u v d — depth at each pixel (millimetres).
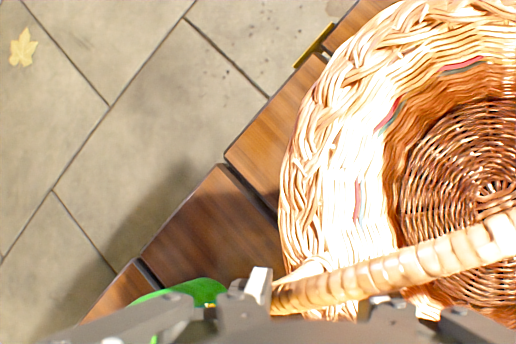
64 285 1555
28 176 1612
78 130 1539
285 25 1313
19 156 1628
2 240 1656
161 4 1443
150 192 1445
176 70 1421
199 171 1392
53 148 1574
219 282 526
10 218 1641
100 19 1518
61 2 1578
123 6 1489
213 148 1378
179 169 1413
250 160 516
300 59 501
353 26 481
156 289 553
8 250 1650
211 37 1385
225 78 1368
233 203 522
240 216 519
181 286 478
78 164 1536
